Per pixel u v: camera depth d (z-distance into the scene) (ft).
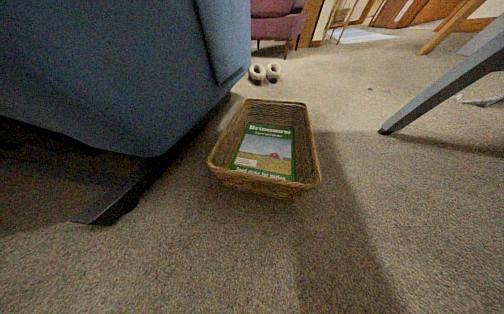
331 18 5.586
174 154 1.252
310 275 0.726
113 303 0.704
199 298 0.683
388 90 2.230
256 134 1.468
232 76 1.397
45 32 0.373
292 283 0.706
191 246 0.819
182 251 0.806
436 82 1.206
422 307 0.692
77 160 1.354
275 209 0.960
